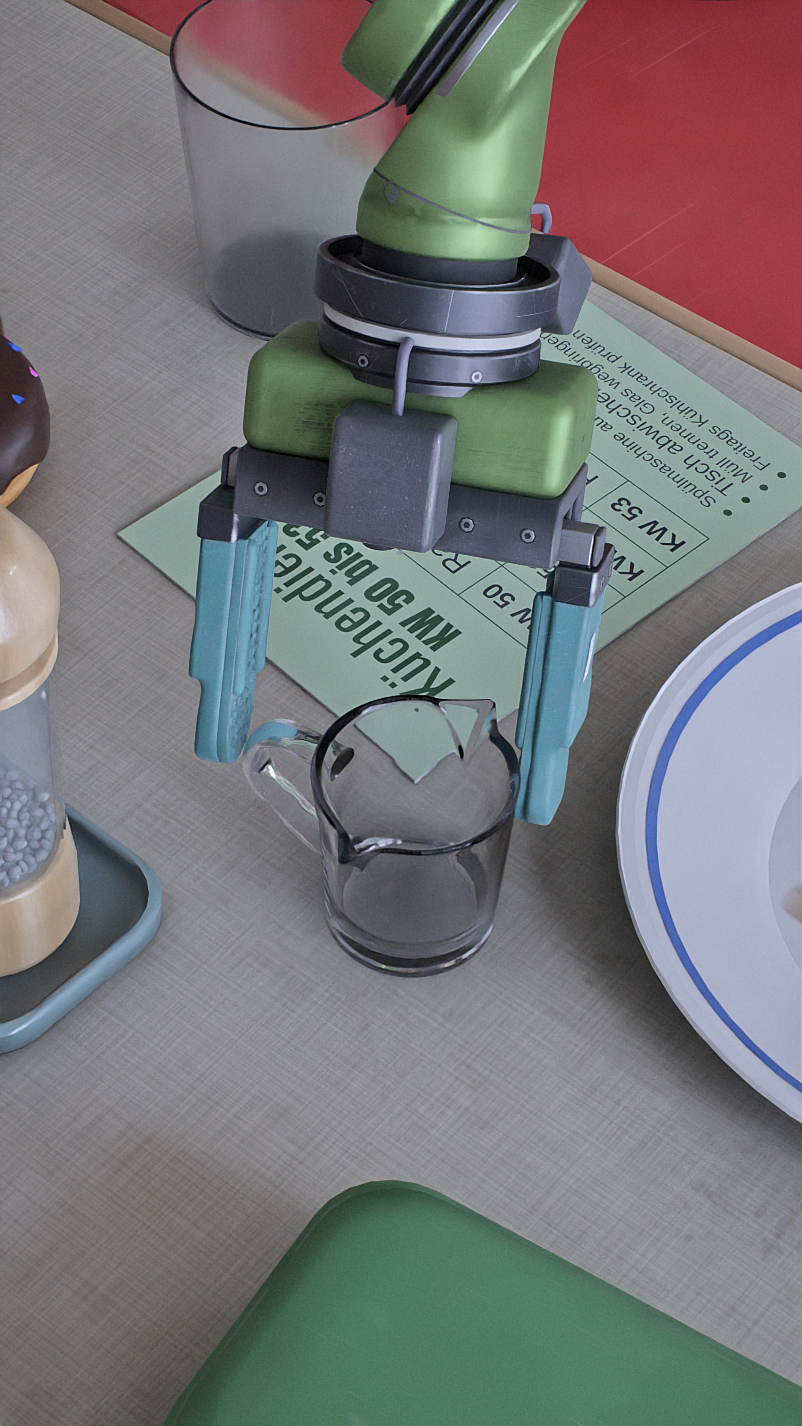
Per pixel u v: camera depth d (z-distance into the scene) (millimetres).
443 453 840
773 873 952
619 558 1046
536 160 847
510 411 851
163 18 1315
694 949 913
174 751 983
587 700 911
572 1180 880
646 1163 885
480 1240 792
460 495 863
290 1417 755
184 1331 843
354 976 926
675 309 1136
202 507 891
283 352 865
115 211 1161
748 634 995
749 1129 894
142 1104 892
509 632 1021
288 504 876
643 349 1118
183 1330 843
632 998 924
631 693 1007
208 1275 855
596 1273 860
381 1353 768
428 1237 791
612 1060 909
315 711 996
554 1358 769
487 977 928
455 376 848
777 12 1335
